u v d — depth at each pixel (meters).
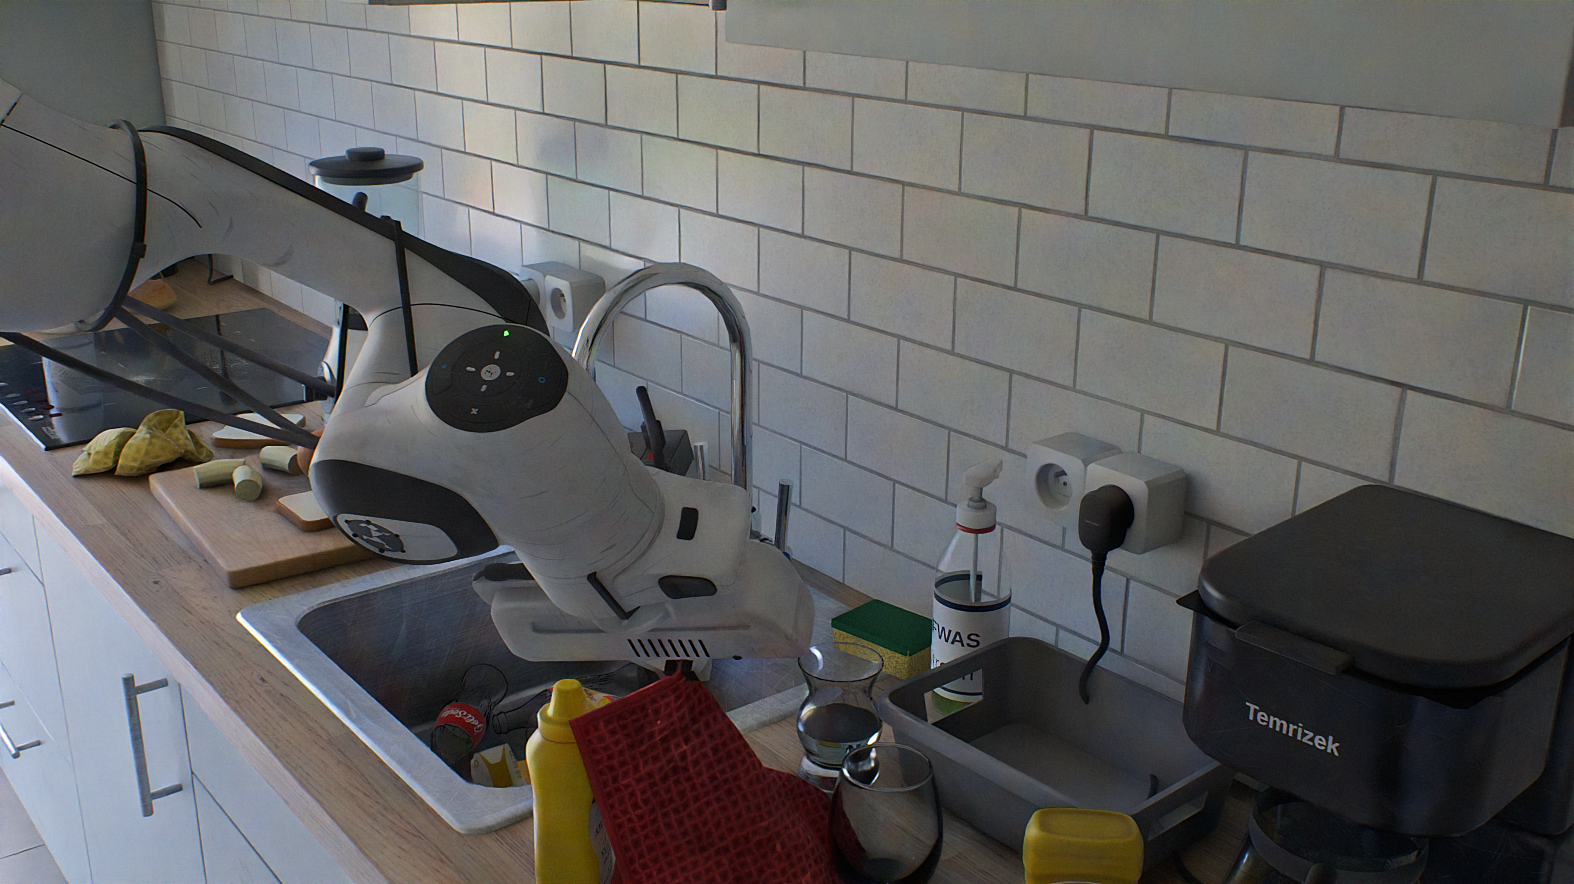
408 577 1.639
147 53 3.098
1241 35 0.753
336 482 0.809
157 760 1.734
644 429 0.956
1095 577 1.251
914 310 1.462
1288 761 0.841
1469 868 0.958
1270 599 0.844
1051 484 1.315
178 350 0.841
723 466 1.773
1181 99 1.175
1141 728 1.249
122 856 2.002
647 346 1.853
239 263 2.966
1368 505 0.981
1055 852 0.924
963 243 1.392
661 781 1.011
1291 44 0.733
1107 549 1.229
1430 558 0.900
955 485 1.465
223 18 2.773
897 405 1.509
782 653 0.938
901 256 1.461
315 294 2.682
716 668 1.609
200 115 2.976
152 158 0.762
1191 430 1.229
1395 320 1.070
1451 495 1.063
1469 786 0.798
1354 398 1.108
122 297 0.747
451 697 1.694
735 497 0.875
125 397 2.237
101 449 1.922
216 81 2.867
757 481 1.725
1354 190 1.075
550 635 0.959
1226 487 1.213
